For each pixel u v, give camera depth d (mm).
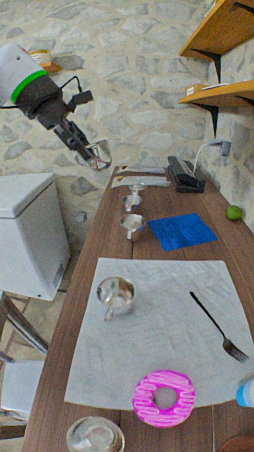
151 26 698
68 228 1625
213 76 779
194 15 603
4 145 1214
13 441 368
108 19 684
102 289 362
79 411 184
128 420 173
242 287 386
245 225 618
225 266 452
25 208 908
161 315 348
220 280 414
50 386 217
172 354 273
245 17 240
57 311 1198
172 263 476
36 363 741
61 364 256
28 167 1316
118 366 259
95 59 858
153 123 1078
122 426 164
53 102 309
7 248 943
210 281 414
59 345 289
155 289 407
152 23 684
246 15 228
